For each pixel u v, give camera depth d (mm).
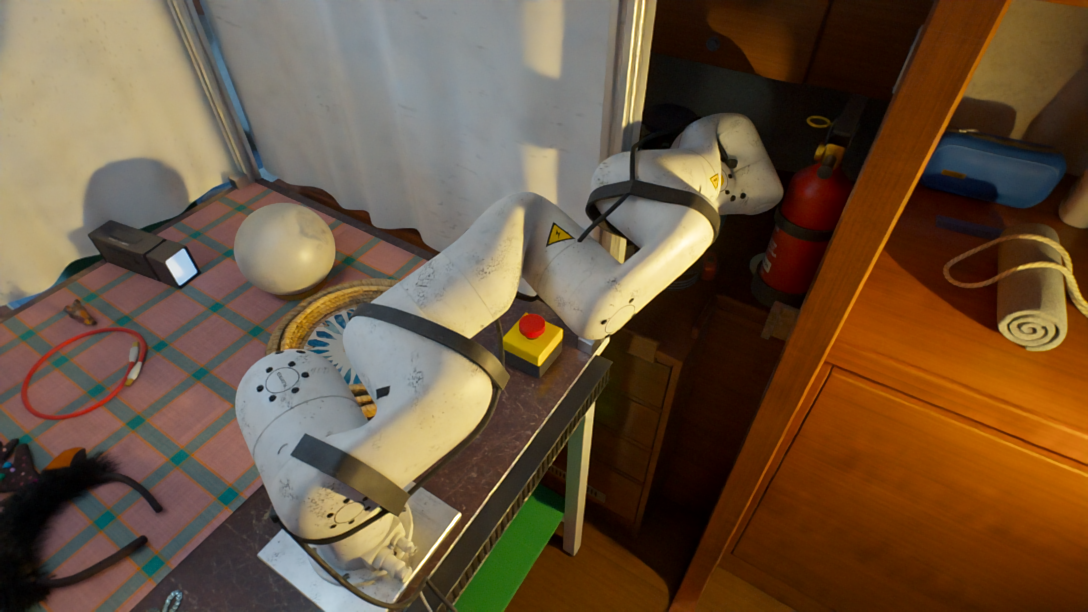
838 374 950
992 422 829
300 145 1223
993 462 887
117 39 1031
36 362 933
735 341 1169
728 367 1224
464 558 715
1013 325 885
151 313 1018
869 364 882
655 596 1484
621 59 644
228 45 1119
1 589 659
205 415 864
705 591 1491
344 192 1203
